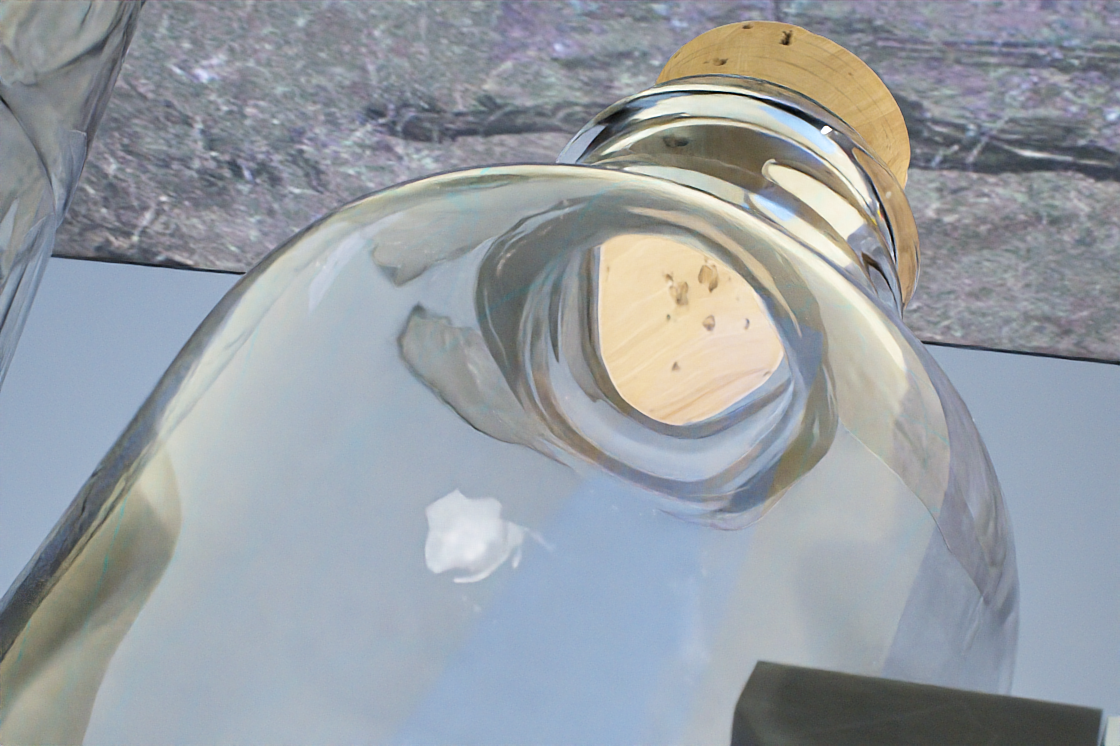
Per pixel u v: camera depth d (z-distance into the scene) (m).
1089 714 0.062
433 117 0.433
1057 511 0.439
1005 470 0.445
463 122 0.432
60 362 0.490
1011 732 0.061
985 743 0.060
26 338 0.495
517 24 0.404
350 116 0.438
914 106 0.400
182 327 0.490
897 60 0.390
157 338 0.490
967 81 0.391
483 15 0.404
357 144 0.445
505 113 0.427
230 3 0.415
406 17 0.408
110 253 0.500
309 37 0.419
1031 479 0.444
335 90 0.432
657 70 0.407
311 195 0.464
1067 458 0.445
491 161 0.441
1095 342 0.450
